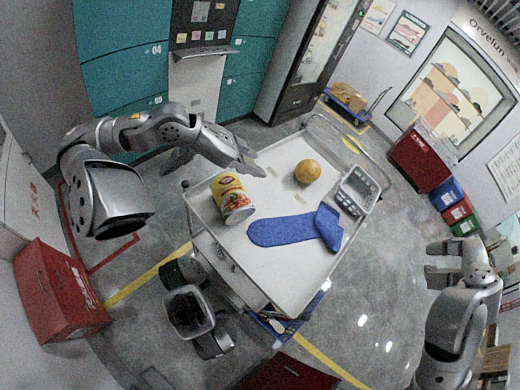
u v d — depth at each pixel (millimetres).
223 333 425
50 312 344
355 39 2289
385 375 935
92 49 475
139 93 900
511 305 1213
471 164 1878
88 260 886
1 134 325
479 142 1634
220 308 1033
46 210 708
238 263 388
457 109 1960
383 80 2413
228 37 1009
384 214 1897
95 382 394
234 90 1511
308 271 446
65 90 722
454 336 66
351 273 1402
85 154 155
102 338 673
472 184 1973
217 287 1008
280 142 645
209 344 386
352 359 1003
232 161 311
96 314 631
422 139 1999
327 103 2952
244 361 882
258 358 912
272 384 598
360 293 1324
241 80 1464
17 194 418
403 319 1268
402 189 2311
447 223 2354
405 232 1866
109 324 743
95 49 488
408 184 2458
